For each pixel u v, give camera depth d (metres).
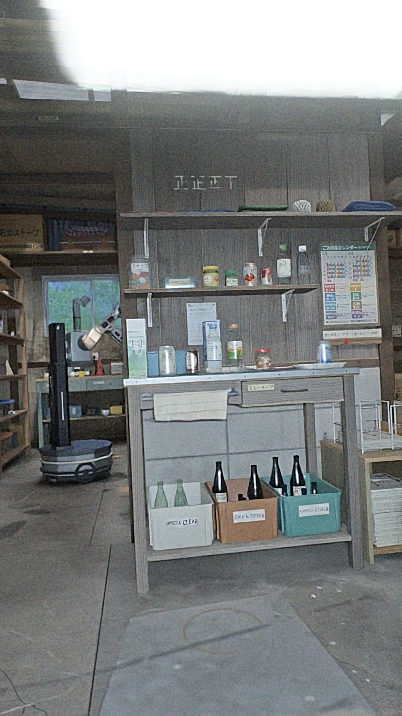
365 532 2.045
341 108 2.940
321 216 2.327
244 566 2.052
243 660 1.408
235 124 2.482
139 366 1.889
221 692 1.276
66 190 5.301
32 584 1.977
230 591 1.834
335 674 1.327
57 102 2.507
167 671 1.375
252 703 1.230
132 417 1.863
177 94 3.176
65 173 3.171
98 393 5.600
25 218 5.097
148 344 2.407
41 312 5.529
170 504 2.278
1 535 2.589
